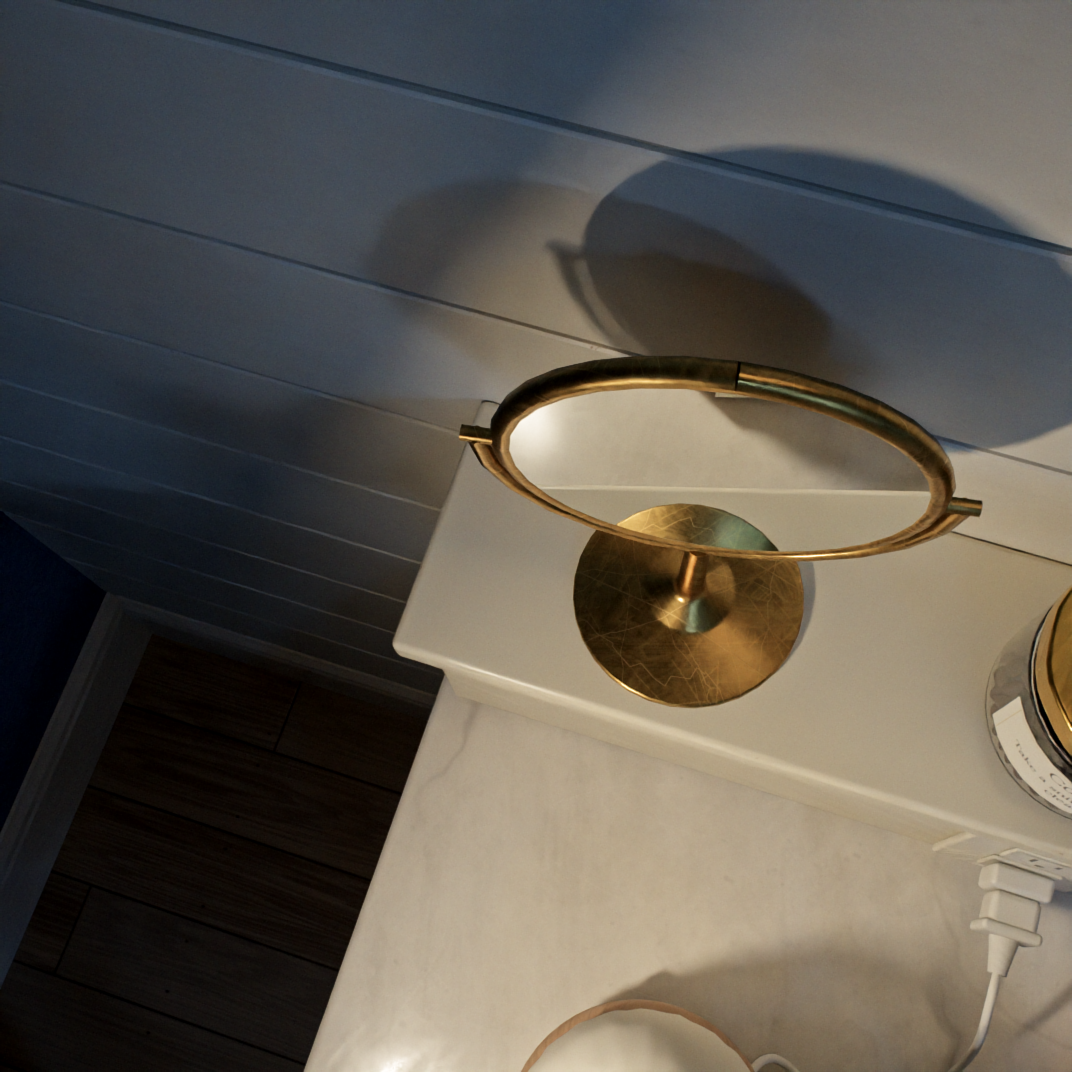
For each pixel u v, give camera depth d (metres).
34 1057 1.533
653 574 0.580
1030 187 0.360
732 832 0.704
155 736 1.646
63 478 1.068
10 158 0.545
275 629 1.428
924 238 0.397
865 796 0.565
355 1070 0.674
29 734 1.476
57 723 1.519
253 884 1.585
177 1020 1.540
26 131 0.518
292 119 0.447
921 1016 0.672
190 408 0.786
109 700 1.621
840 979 0.679
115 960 1.564
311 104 0.435
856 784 0.562
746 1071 0.569
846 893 0.692
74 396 0.839
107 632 1.566
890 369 0.478
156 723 1.651
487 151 0.428
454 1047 0.676
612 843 0.705
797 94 0.355
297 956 1.557
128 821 1.614
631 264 0.466
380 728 1.639
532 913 0.695
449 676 0.683
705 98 0.369
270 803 1.615
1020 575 0.588
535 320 0.532
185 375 0.732
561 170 0.425
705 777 0.714
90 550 1.334
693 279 0.463
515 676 0.582
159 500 1.033
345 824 1.603
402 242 0.505
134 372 0.756
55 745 1.520
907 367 0.473
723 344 0.500
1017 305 0.415
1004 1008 0.672
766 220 0.415
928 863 0.695
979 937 0.683
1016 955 0.680
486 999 0.682
